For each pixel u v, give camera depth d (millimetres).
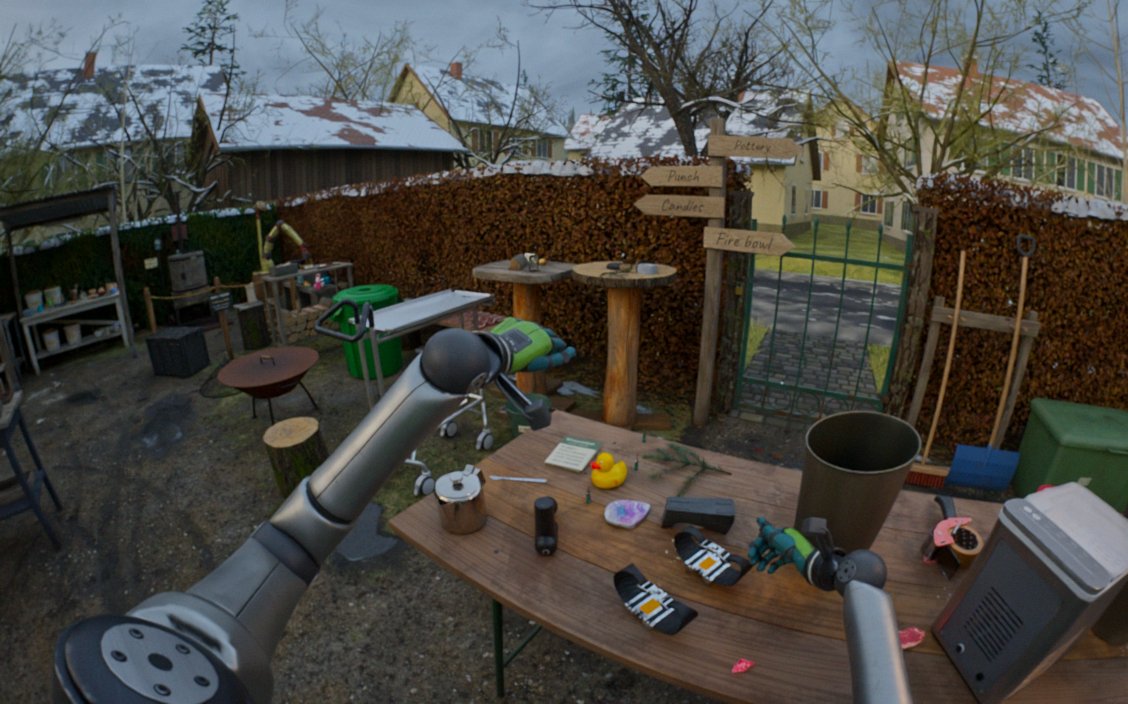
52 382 2378
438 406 415
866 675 291
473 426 2742
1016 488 1557
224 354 3739
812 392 2543
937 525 670
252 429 2414
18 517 820
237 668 131
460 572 738
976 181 1801
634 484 1039
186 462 1894
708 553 763
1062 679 242
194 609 142
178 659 97
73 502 1178
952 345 1782
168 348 2964
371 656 1063
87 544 990
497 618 837
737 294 2662
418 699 935
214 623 144
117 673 59
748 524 865
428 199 4015
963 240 1976
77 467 1452
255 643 162
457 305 2228
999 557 385
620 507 931
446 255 4160
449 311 2085
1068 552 278
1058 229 1531
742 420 2795
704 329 2602
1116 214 1240
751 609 632
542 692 1019
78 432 1792
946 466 1973
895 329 2183
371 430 399
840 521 616
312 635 1083
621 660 561
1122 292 1384
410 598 1360
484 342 493
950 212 1911
